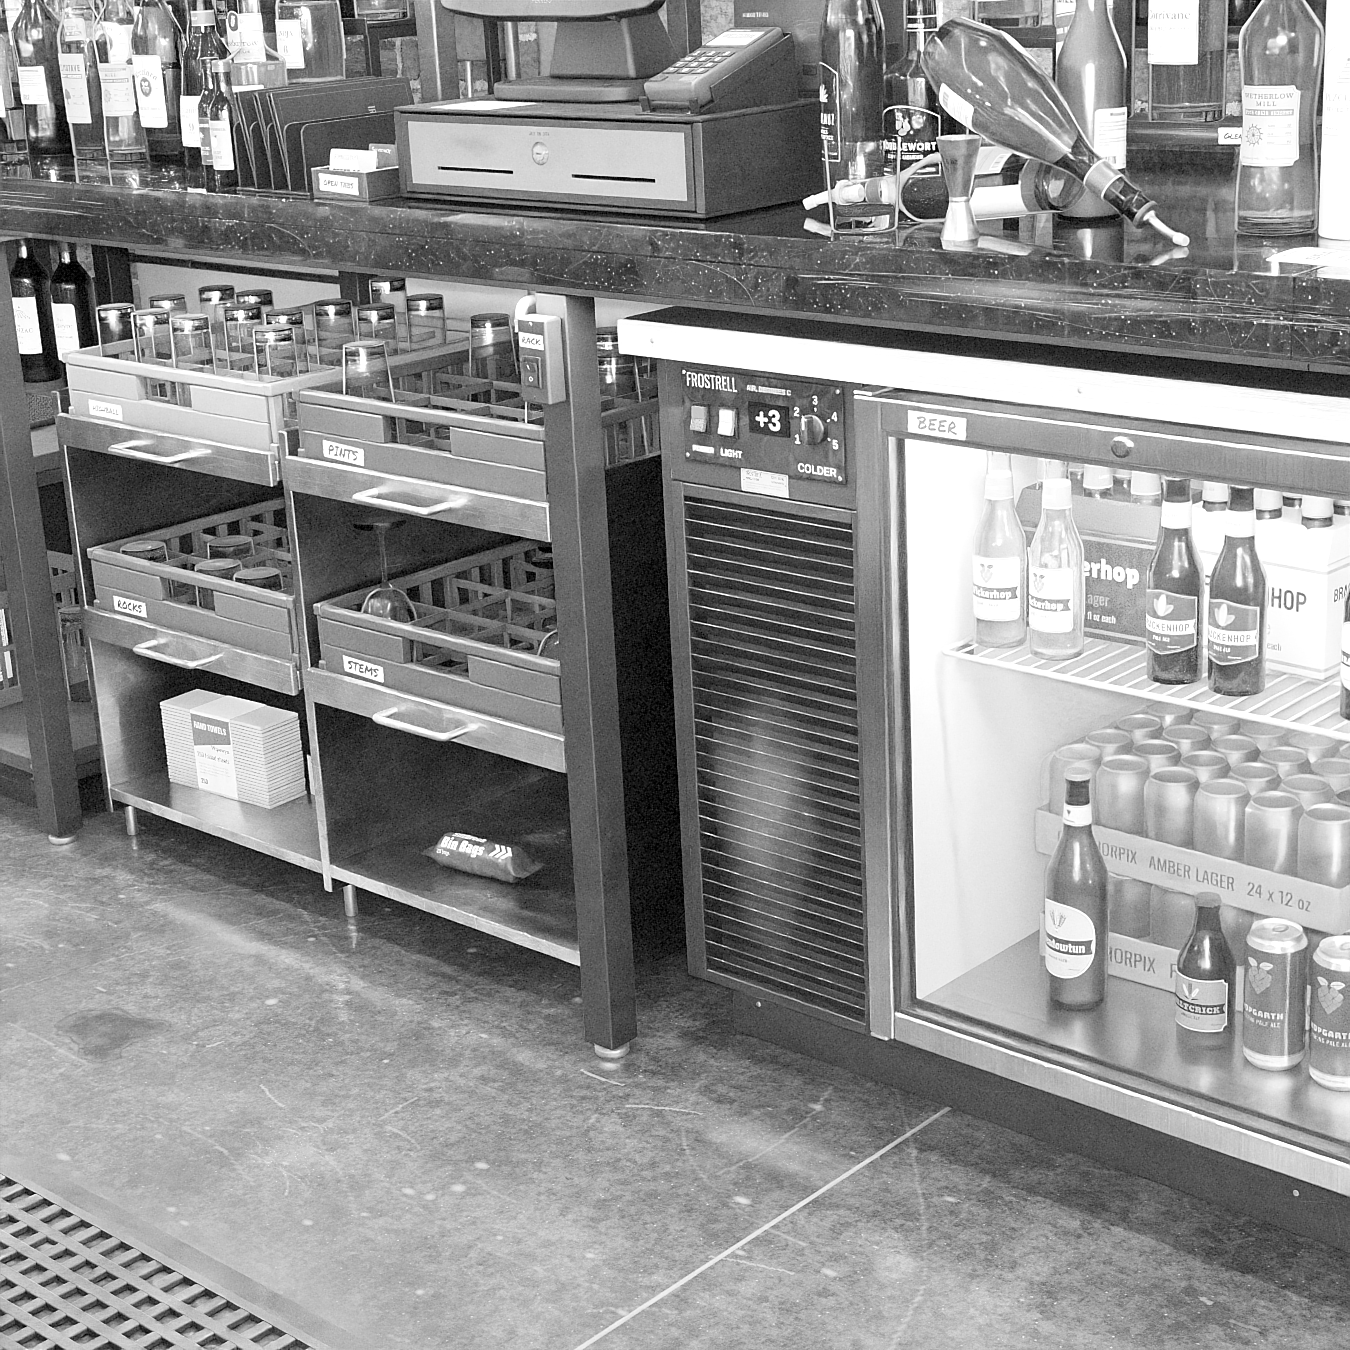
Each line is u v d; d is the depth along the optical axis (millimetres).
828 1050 3025
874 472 2578
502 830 3583
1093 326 2251
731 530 2811
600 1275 2596
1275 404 2223
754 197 2676
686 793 2980
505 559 3647
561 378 2785
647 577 3075
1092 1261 2577
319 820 3477
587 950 3035
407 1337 2503
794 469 2711
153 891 3672
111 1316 2556
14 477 3681
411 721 3251
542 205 2786
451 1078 3044
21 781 4048
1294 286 2105
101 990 3344
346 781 3487
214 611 3549
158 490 3816
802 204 2719
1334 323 2085
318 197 2999
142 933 3523
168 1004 3290
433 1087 3024
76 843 3877
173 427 3477
